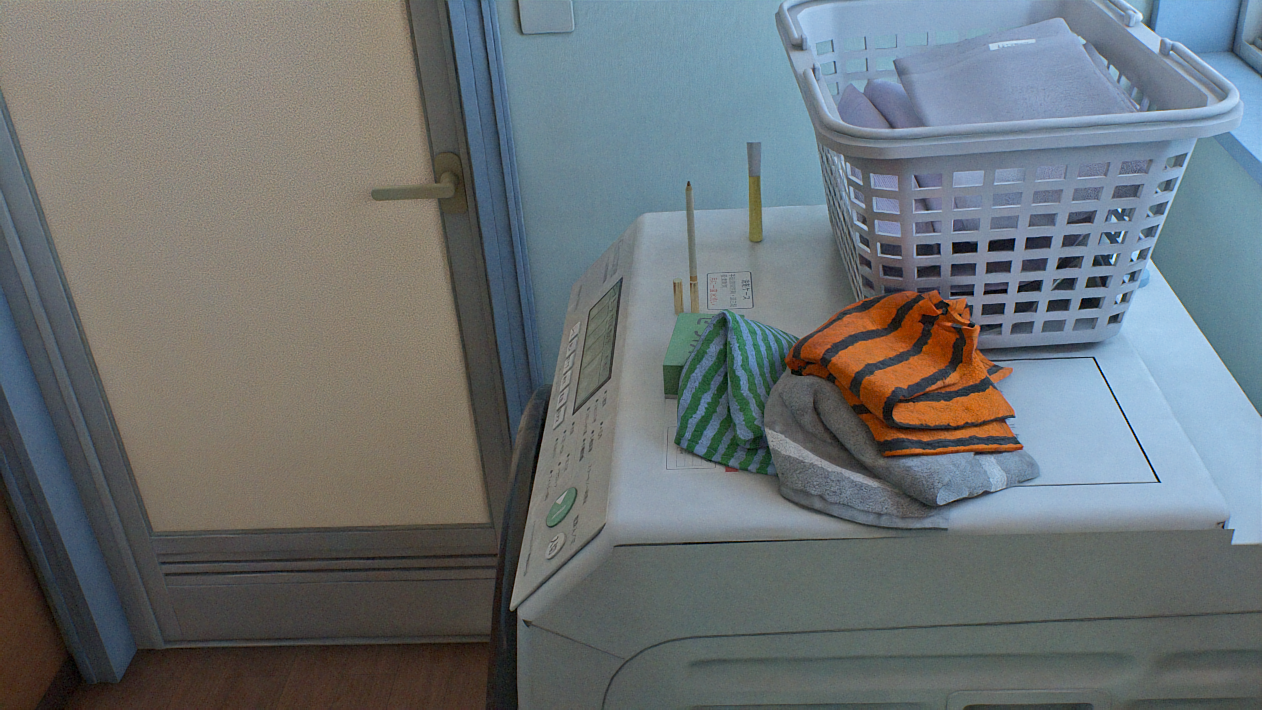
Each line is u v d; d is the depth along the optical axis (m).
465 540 2.354
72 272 2.105
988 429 1.061
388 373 2.181
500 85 1.781
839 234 1.348
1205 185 1.560
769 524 1.014
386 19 1.854
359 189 2.000
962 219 1.124
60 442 2.268
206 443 2.279
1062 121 1.022
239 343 2.163
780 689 1.102
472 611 2.447
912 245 1.116
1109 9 1.310
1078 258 1.185
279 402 2.224
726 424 1.105
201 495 2.343
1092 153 1.058
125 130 1.966
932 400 1.056
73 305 2.131
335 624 2.483
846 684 1.097
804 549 1.018
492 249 1.915
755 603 1.051
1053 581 1.023
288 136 1.959
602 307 1.427
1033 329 1.180
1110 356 1.191
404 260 2.063
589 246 1.919
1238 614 1.032
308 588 2.436
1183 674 1.075
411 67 1.891
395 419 2.231
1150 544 0.998
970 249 1.270
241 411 2.238
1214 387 1.190
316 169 1.986
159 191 2.019
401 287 2.090
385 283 2.088
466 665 2.425
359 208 2.018
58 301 2.122
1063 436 1.084
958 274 1.242
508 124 1.811
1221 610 1.031
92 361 2.188
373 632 2.489
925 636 1.061
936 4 1.405
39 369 2.186
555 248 1.923
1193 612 1.033
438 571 2.401
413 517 2.346
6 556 2.233
